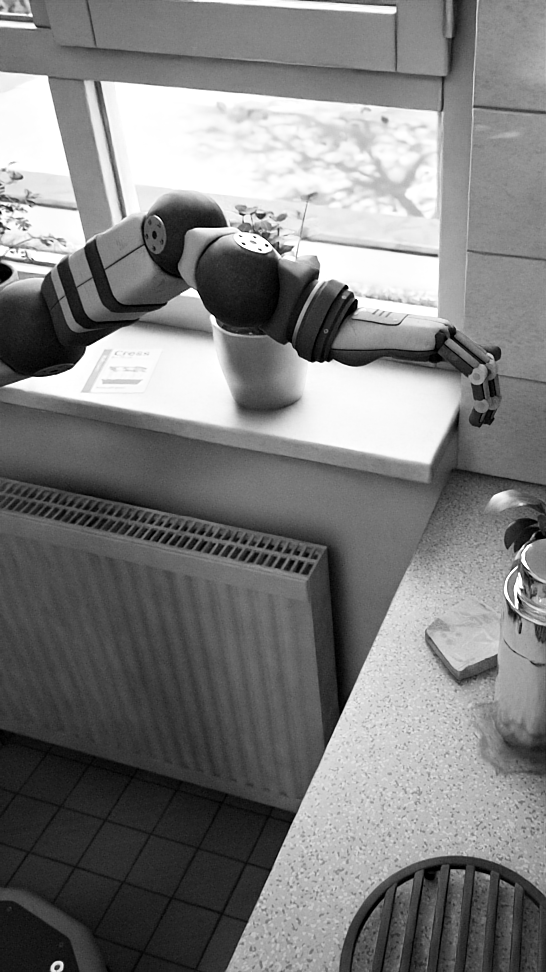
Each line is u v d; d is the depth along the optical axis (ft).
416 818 2.527
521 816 2.534
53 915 4.469
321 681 4.559
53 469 4.652
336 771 2.648
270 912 2.311
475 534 3.508
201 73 3.442
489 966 2.150
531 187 3.020
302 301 2.171
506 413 3.590
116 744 5.487
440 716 2.810
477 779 2.629
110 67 3.537
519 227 3.115
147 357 3.999
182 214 2.241
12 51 3.620
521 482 3.778
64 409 3.772
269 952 2.230
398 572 4.353
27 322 2.625
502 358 3.444
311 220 3.439
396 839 2.475
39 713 5.558
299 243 3.512
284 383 3.580
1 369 2.709
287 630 4.319
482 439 3.701
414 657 3.003
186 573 4.281
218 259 2.152
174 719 5.143
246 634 4.434
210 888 5.408
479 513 3.612
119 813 5.805
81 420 4.372
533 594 2.352
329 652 4.604
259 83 3.398
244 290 2.157
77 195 3.954
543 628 2.359
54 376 3.872
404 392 3.786
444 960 2.217
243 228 3.315
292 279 2.177
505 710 2.649
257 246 2.188
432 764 2.669
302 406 3.694
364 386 3.822
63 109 3.723
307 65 3.304
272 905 2.325
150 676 4.917
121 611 4.631
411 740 2.737
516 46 2.774
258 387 3.558
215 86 3.456
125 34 3.364
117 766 6.087
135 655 4.845
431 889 2.362
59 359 2.710
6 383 2.822
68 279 2.492
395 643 3.052
